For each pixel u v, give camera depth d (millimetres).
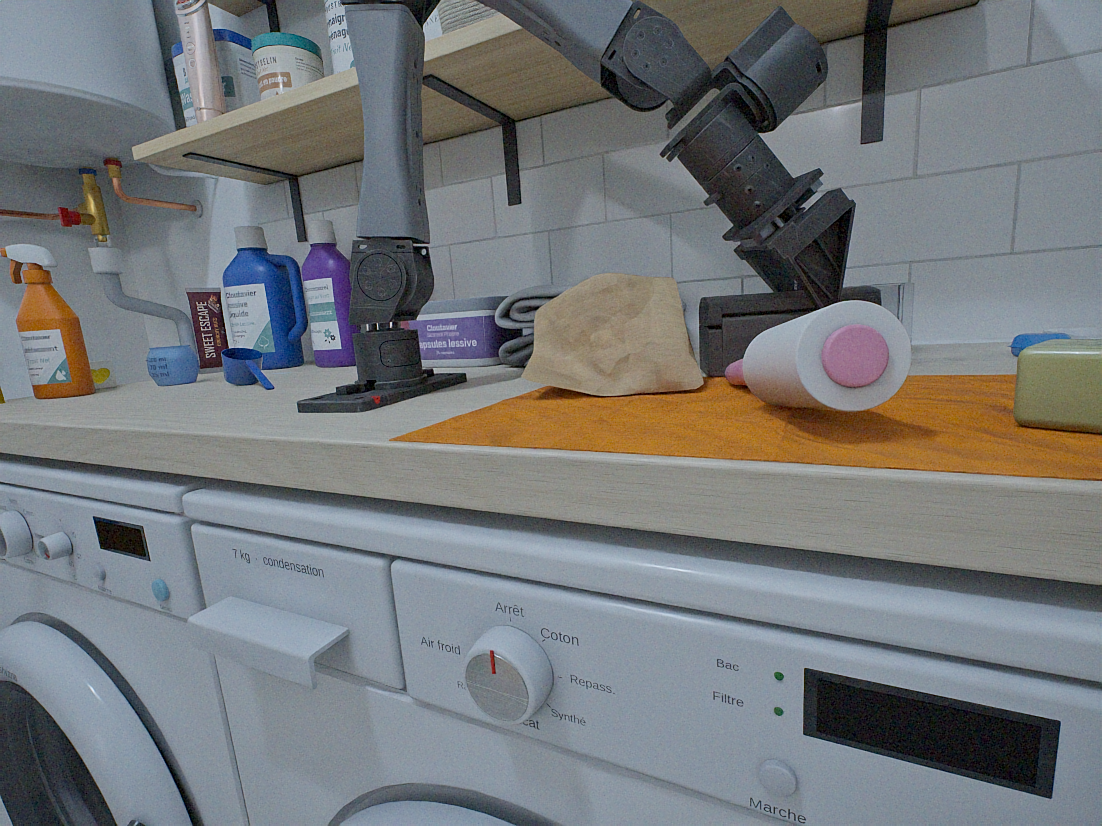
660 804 291
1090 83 579
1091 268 607
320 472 371
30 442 561
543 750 320
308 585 386
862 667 227
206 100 857
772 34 453
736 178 474
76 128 979
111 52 971
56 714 543
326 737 416
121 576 515
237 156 954
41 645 580
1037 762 205
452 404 474
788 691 243
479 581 313
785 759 250
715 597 252
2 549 579
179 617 494
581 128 827
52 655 570
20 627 613
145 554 485
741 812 271
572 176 848
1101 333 518
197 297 1033
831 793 244
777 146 718
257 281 1012
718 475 250
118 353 1404
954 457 231
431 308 813
